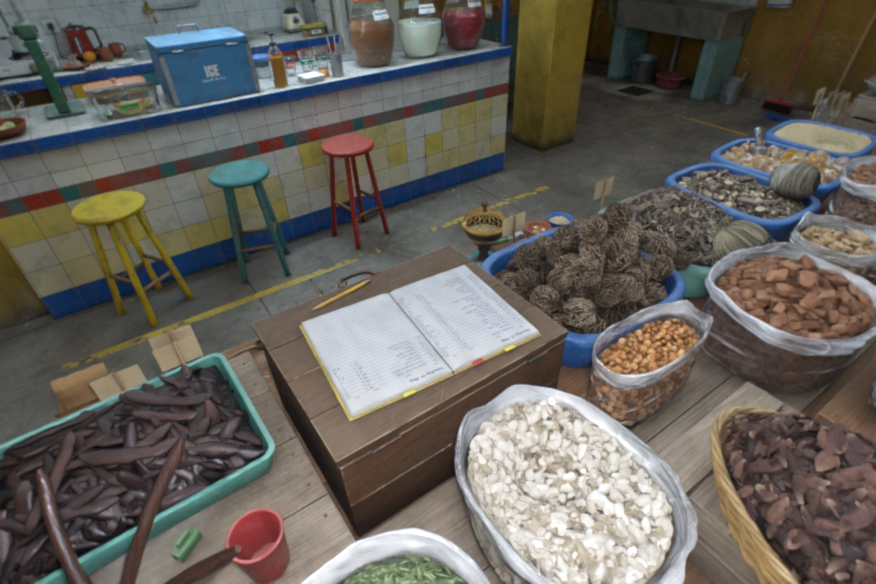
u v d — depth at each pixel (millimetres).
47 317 2668
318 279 2881
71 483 707
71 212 2451
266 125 2785
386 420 804
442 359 902
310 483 806
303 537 736
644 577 643
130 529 709
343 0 4070
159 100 2636
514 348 928
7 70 3225
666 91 5616
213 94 2584
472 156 3777
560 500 717
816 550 566
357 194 3243
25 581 650
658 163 4051
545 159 4178
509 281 1306
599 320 1160
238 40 2528
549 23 3735
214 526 753
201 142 2635
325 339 945
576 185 3770
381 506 883
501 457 765
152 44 2403
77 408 984
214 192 2802
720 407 887
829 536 559
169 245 2803
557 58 3885
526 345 934
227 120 2656
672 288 1258
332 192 3069
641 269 1201
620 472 737
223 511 772
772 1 4793
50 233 2444
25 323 2632
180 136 2564
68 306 2656
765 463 645
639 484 720
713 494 757
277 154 2903
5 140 2204
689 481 775
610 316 1176
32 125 2360
